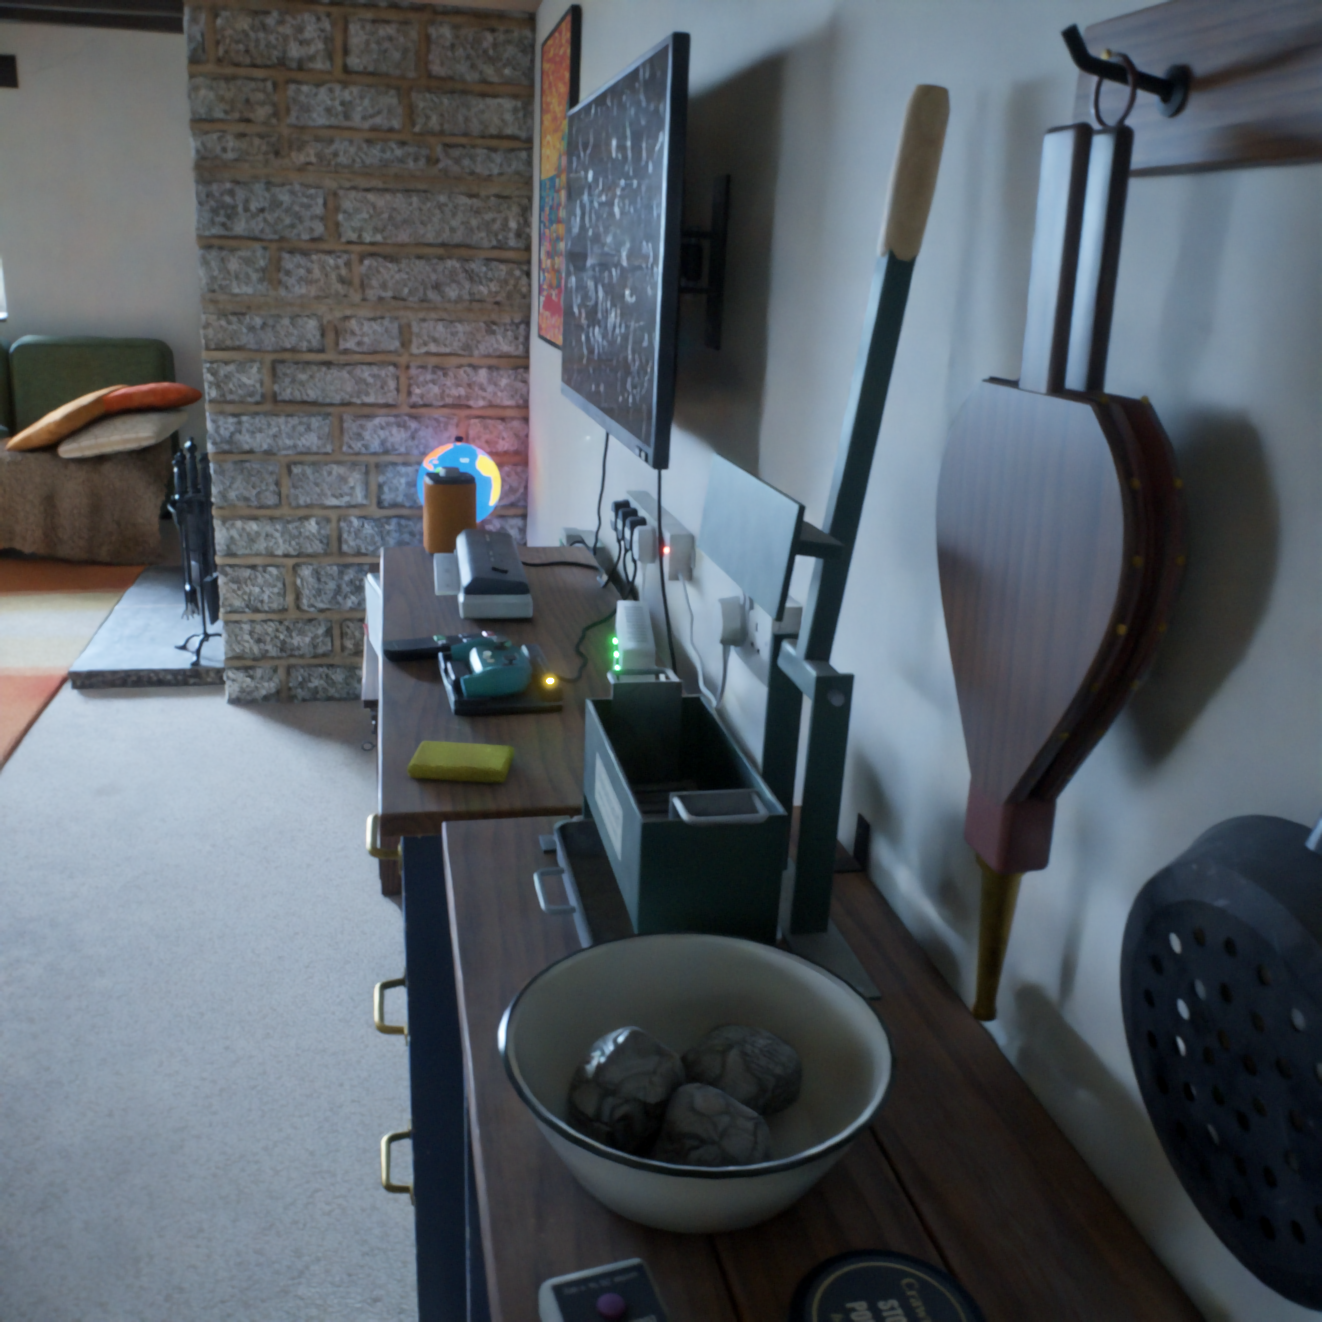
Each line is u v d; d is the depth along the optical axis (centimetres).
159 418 482.1
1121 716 65.6
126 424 476.1
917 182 78.5
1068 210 55.7
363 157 309.5
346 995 215.8
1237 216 55.2
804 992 74.8
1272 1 49.7
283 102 301.1
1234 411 55.9
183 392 483.3
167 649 374.7
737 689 139.8
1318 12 47.2
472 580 171.0
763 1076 67.4
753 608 121.7
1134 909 55.7
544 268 288.4
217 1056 197.3
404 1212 167.2
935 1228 64.0
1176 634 60.7
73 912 236.9
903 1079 76.0
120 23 489.7
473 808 114.9
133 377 535.7
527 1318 57.2
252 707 347.5
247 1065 195.6
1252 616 55.2
